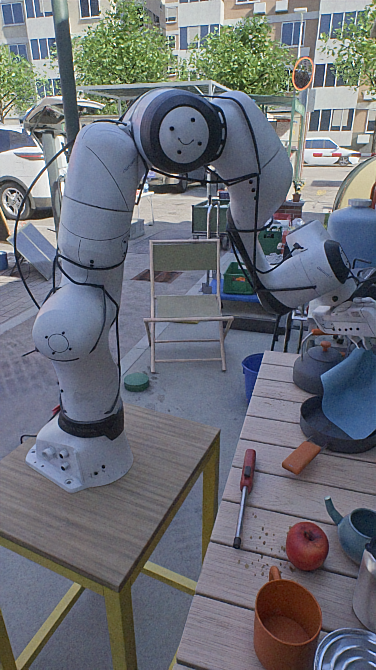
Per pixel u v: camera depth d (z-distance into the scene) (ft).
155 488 2.677
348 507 2.506
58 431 2.705
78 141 1.990
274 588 1.845
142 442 3.088
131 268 15.896
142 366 8.905
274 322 10.241
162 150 1.845
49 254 16.221
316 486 2.659
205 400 7.715
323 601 1.998
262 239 17.468
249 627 1.893
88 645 3.978
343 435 3.098
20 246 14.301
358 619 1.924
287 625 1.881
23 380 8.408
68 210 2.081
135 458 2.932
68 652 3.926
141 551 2.271
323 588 2.056
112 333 10.462
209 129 1.857
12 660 3.275
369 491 2.622
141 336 10.290
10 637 4.050
